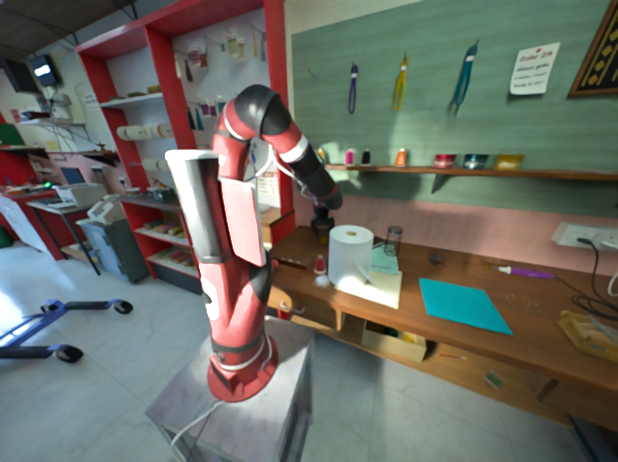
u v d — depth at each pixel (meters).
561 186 0.737
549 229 0.813
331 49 0.860
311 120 1.012
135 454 0.863
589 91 0.620
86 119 1.861
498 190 0.817
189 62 1.165
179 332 1.431
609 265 0.782
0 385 1.119
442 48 0.723
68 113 1.947
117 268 1.874
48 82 1.790
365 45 0.808
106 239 1.699
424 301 0.661
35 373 1.178
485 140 0.773
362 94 0.878
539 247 0.849
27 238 2.481
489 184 0.821
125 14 1.235
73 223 2.423
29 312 1.617
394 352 1.079
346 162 0.924
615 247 0.696
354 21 0.793
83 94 1.725
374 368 1.190
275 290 0.788
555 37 0.614
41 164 2.698
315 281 0.773
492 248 0.922
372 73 0.835
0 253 2.533
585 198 0.724
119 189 2.125
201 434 0.441
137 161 1.709
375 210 1.077
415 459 0.843
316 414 0.988
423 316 0.611
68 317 1.566
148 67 1.303
